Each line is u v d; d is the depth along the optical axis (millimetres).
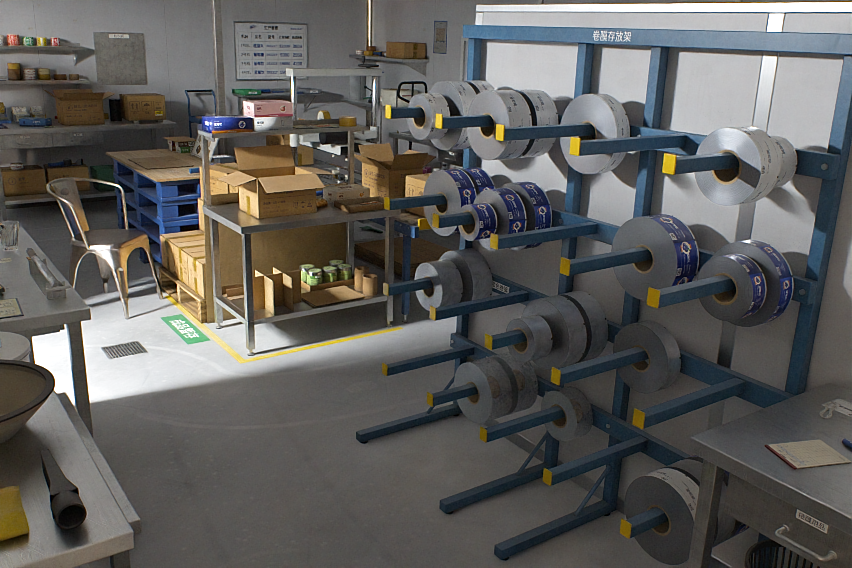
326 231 5019
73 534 1150
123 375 4042
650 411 2165
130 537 1162
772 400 2311
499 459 3360
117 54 7637
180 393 3866
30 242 3187
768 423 1986
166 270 5272
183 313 4924
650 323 2591
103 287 5217
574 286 3034
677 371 2549
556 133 2550
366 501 3034
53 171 7163
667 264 2408
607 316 2916
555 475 2493
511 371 3106
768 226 2334
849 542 1648
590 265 2329
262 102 4400
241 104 8465
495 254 3399
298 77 8740
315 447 3410
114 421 3578
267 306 4426
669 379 2545
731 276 2186
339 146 5563
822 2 2109
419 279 3240
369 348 4476
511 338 2679
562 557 2745
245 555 2705
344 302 4596
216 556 2696
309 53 8745
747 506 1841
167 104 8034
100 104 7138
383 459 3332
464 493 3015
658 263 2436
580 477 3165
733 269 2179
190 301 5084
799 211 2249
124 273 4767
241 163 4384
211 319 4773
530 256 3216
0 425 1312
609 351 2934
